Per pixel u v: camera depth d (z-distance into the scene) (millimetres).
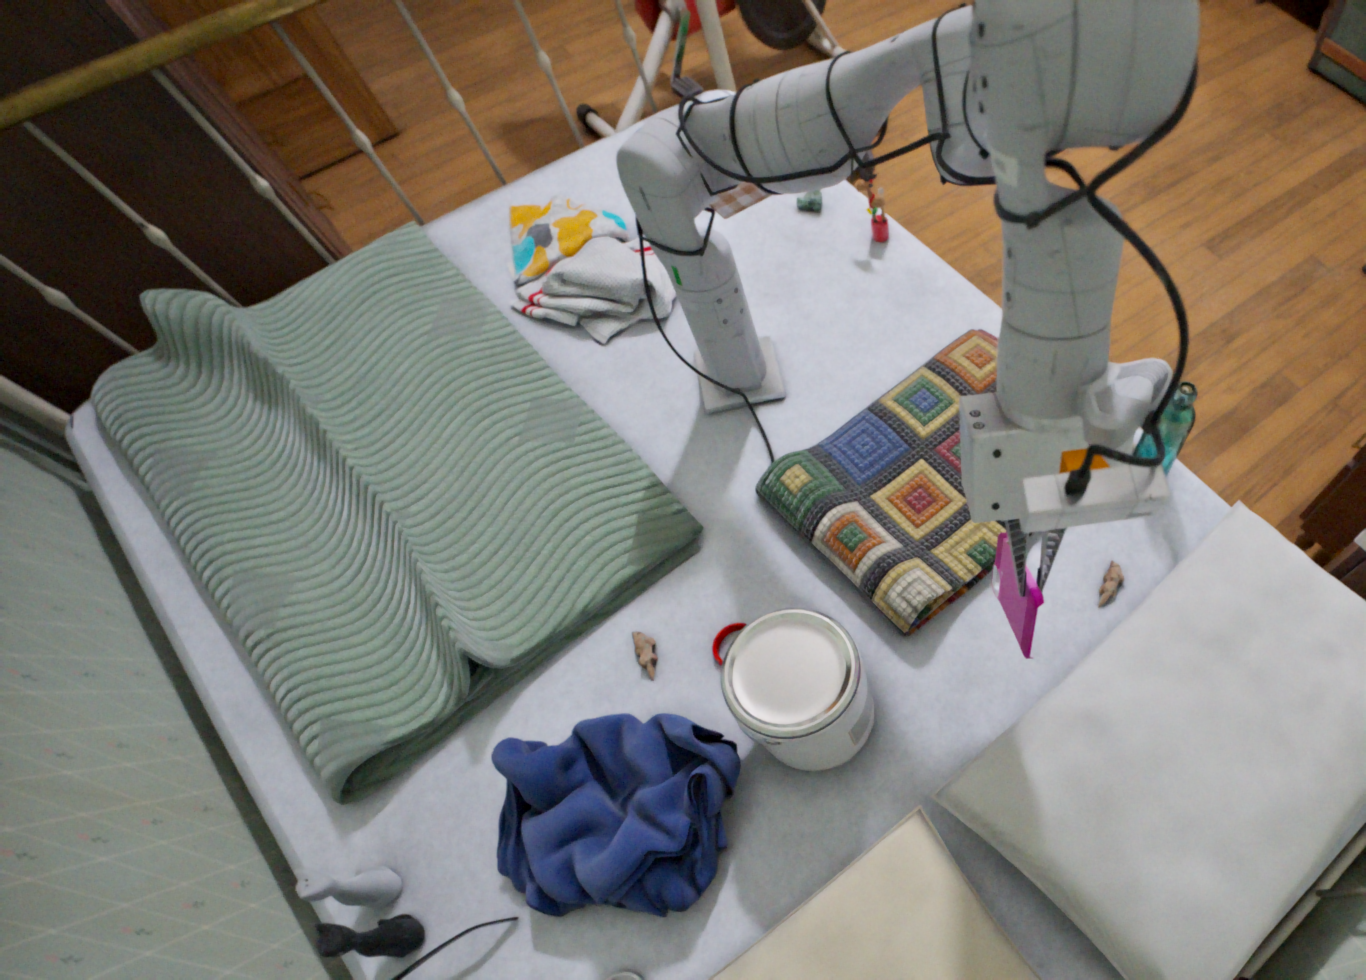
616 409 926
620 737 726
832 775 785
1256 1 2441
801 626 668
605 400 930
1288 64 2327
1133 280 1915
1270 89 2268
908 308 1012
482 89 2052
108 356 973
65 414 920
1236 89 2255
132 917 598
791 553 871
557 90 1047
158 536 830
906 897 641
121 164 844
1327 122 2228
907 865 662
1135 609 804
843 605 851
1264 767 677
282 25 1633
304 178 1892
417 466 856
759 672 651
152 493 819
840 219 1067
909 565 816
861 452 896
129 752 718
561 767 704
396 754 746
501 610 796
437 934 705
